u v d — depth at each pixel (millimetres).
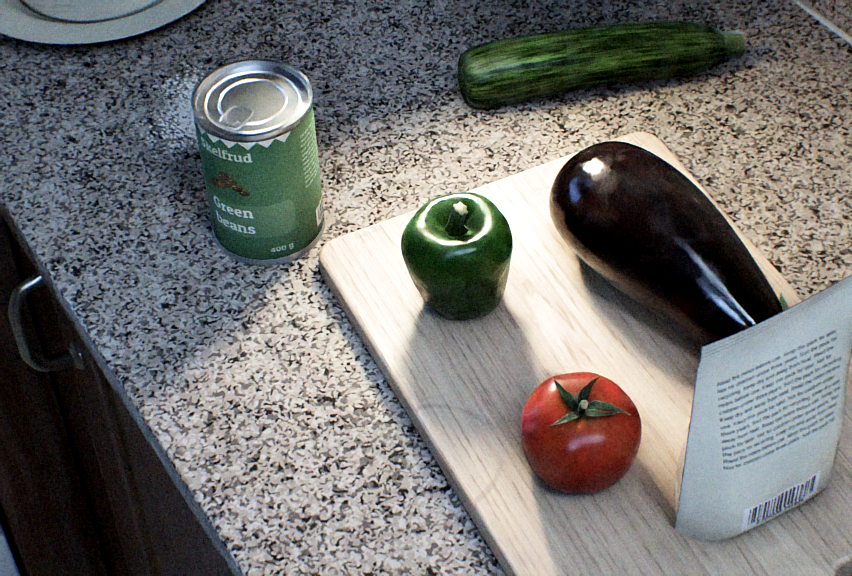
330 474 938
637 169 963
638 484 905
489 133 1138
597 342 978
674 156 1091
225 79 1019
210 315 1026
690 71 1164
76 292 1044
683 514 869
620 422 876
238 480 937
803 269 1039
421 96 1168
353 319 1005
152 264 1059
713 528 863
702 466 835
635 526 885
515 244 1037
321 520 916
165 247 1070
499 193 1070
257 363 998
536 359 970
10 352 1424
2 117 1165
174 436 960
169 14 1211
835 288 803
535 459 885
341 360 997
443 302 969
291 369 994
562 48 1134
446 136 1137
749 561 868
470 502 902
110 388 1268
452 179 1107
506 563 876
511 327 988
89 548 1652
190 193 1105
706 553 872
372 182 1107
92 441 1423
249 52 1209
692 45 1151
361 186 1105
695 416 811
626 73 1148
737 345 786
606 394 884
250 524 915
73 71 1199
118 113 1165
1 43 1224
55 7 1245
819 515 887
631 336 980
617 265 958
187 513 1158
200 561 1193
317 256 1060
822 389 836
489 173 1110
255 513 920
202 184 1111
